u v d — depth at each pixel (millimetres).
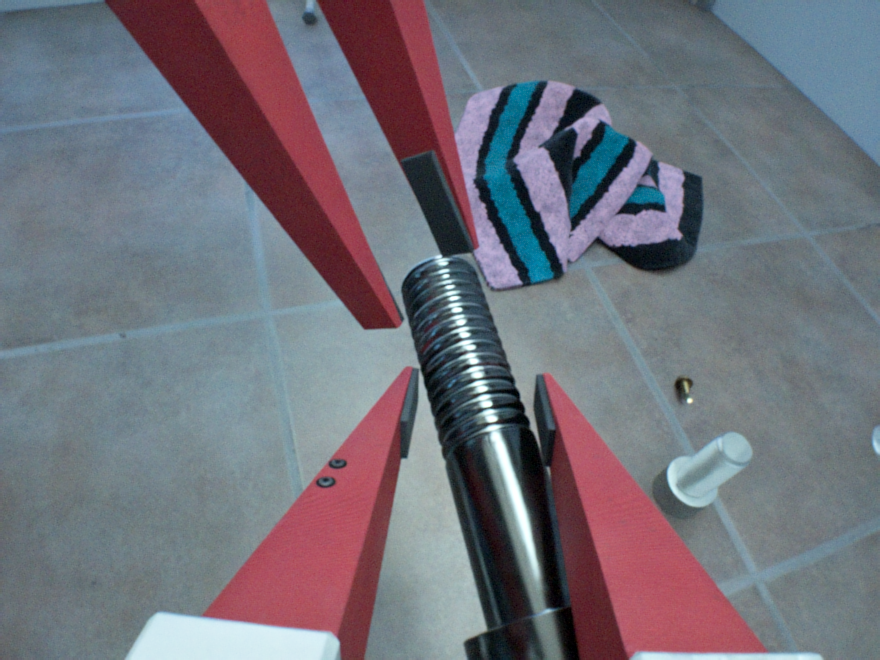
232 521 291
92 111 471
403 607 278
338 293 147
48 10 565
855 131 613
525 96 500
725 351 403
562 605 127
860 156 599
